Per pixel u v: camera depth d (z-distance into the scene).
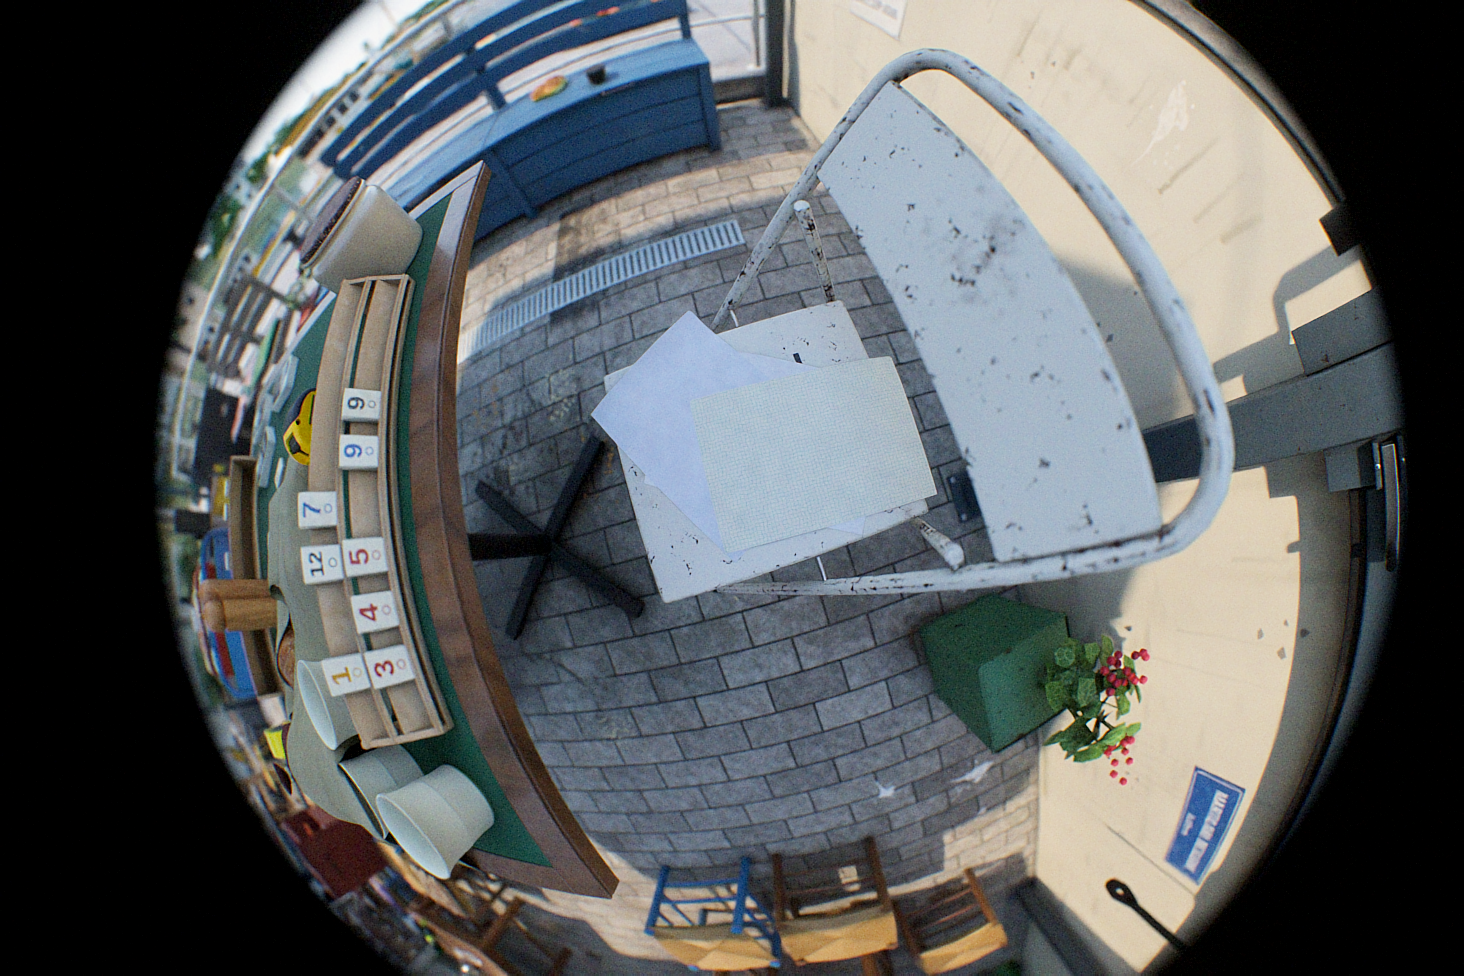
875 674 0.870
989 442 0.243
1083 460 0.184
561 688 0.852
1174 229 0.225
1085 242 0.390
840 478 0.485
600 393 0.972
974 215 0.199
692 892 0.732
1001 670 0.565
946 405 0.268
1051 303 0.177
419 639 0.175
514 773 0.168
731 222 1.054
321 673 0.107
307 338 0.227
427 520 0.193
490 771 0.167
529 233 1.072
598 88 0.682
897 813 0.797
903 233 0.253
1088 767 0.560
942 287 0.241
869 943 0.456
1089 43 0.141
